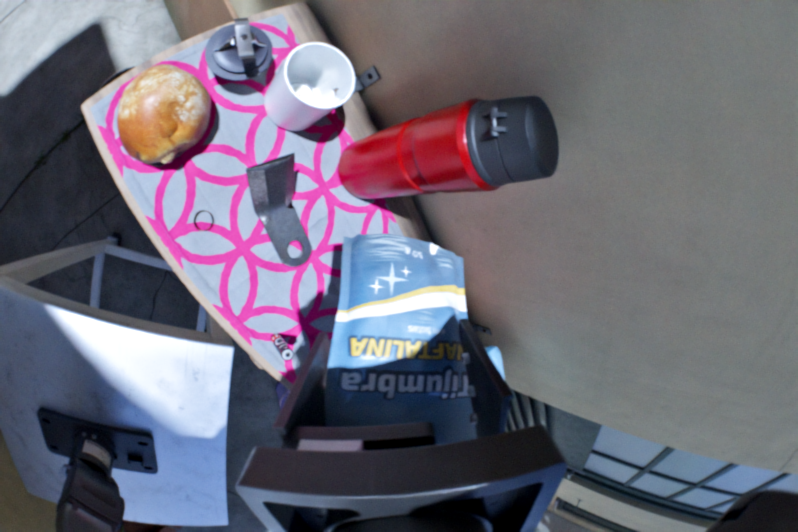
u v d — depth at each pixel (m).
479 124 0.178
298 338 0.334
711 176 0.124
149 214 0.210
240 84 0.245
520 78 0.207
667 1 0.071
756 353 0.125
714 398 0.195
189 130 0.194
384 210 0.391
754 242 0.107
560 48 0.162
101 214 0.608
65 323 0.161
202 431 0.276
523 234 0.331
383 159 0.260
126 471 0.192
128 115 0.146
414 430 0.086
